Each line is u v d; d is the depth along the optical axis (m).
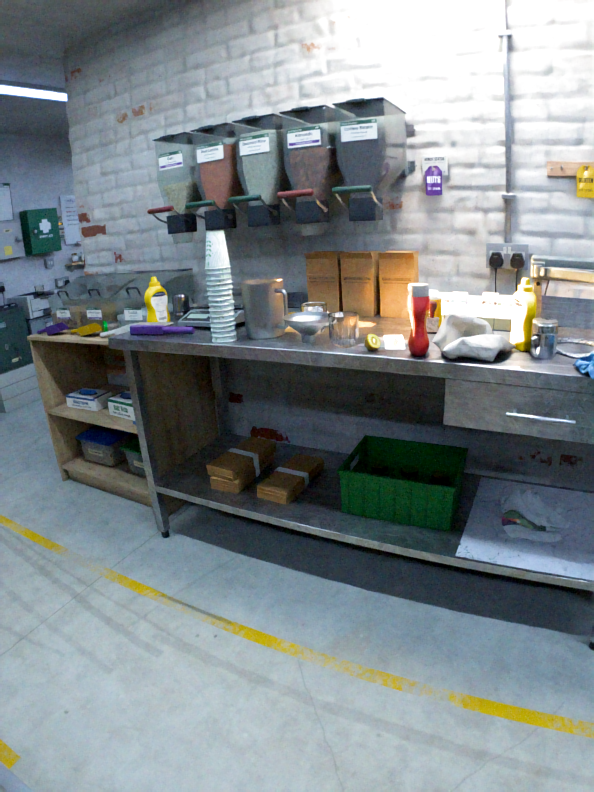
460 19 1.387
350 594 1.675
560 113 1.364
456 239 1.672
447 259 1.712
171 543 2.004
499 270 1.643
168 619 1.581
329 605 1.629
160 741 1.131
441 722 1.153
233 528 2.099
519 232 1.571
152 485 1.943
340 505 1.749
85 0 1.668
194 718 1.205
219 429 2.493
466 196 1.606
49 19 1.771
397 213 1.739
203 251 2.172
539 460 1.797
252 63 1.760
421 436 1.997
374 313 1.760
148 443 1.884
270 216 1.637
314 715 1.210
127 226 2.331
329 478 1.937
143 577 1.794
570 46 1.275
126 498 2.361
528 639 1.388
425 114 1.563
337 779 1.024
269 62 1.733
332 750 1.103
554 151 1.420
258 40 1.713
